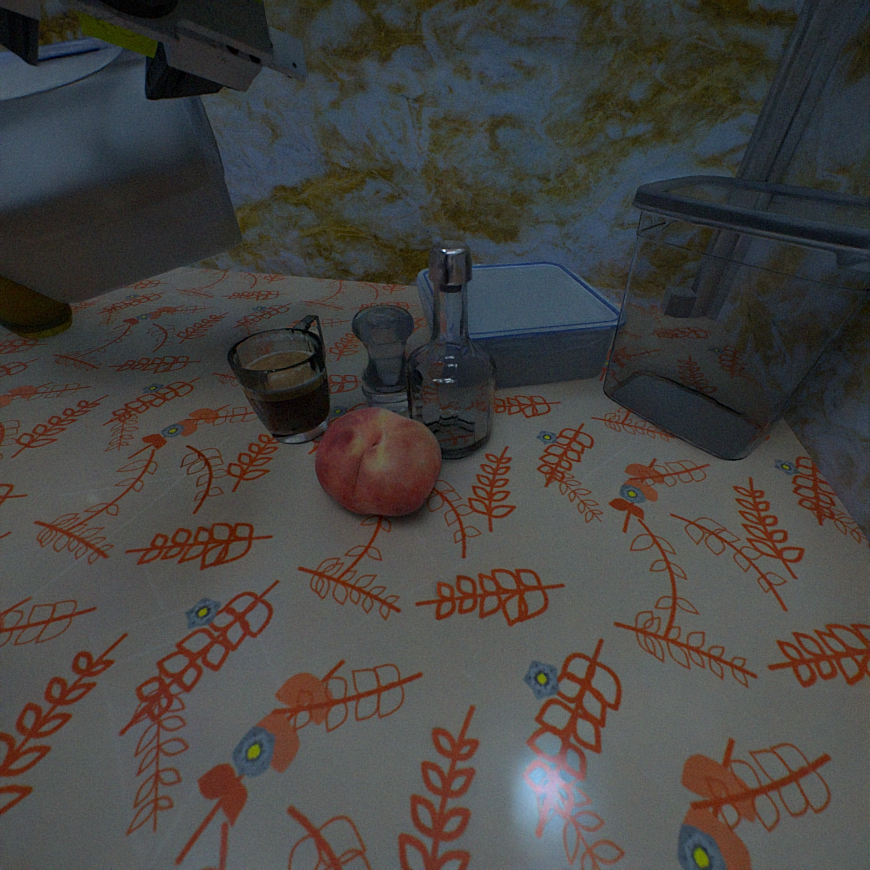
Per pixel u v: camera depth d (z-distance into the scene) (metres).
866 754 0.215
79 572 0.286
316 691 0.233
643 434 0.411
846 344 0.363
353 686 0.235
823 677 0.243
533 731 0.220
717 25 0.448
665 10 0.448
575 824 0.192
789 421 0.425
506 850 0.185
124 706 0.226
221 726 0.219
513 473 0.367
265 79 0.550
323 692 0.232
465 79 0.514
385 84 0.532
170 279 0.709
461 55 0.500
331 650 0.250
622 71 0.485
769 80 0.469
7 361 0.497
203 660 0.244
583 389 0.471
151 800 0.196
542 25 0.472
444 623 0.263
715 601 0.278
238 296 0.658
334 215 0.650
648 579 0.289
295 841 0.187
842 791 0.203
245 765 0.207
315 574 0.288
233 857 0.182
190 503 0.335
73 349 0.521
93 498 0.337
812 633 0.262
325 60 0.526
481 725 0.222
